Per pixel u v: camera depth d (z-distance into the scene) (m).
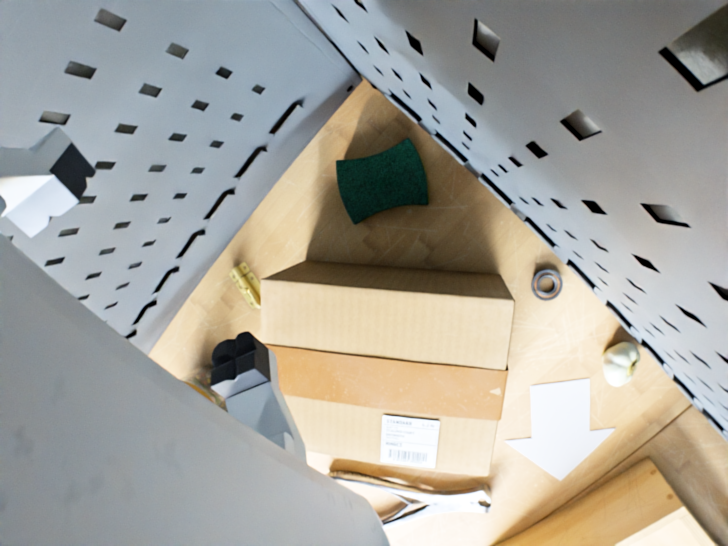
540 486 0.479
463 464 0.368
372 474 0.524
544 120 0.096
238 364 0.134
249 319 0.522
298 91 0.350
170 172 0.287
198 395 0.082
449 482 0.503
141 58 0.184
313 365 0.380
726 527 0.436
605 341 0.436
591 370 0.445
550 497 0.479
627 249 0.134
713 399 0.237
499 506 0.495
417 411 0.367
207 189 0.355
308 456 0.539
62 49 0.144
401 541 0.534
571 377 0.451
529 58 0.071
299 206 0.485
